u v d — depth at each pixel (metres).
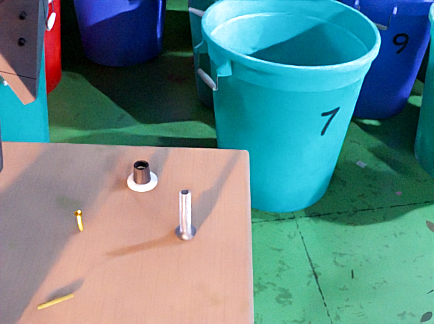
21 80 0.357
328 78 1.188
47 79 1.885
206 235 0.414
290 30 1.541
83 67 2.077
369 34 1.356
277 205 1.481
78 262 0.388
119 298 0.365
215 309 0.362
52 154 0.482
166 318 0.354
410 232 1.456
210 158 0.485
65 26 2.273
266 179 1.418
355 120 1.861
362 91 1.800
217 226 0.422
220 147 1.485
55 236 0.406
